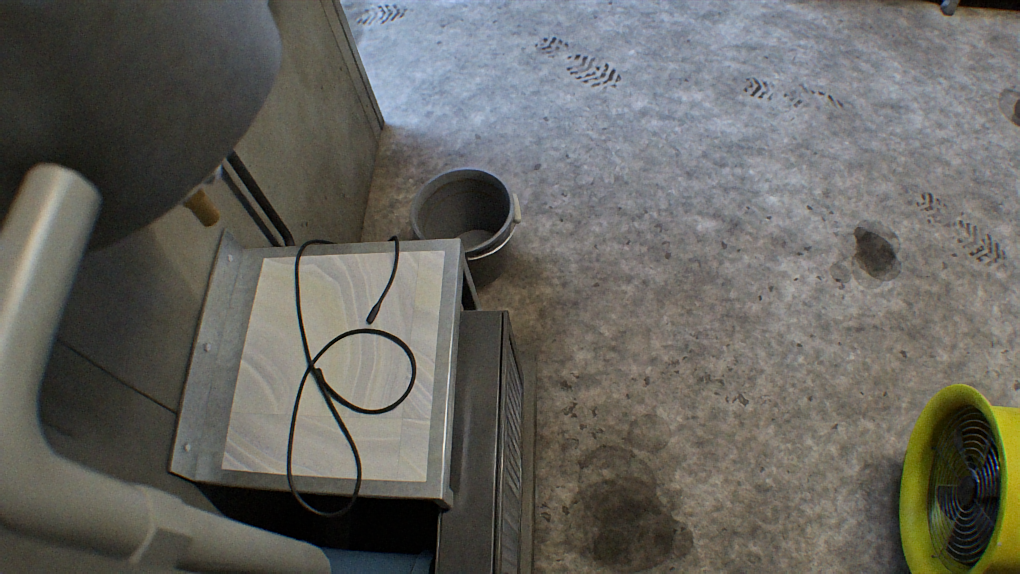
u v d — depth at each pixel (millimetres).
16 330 239
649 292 1399
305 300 890
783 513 1138
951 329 1268
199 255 831
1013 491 740
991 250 1350
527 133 1656
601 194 1538
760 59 1726
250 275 923
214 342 854
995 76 1644
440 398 801
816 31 1777
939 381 1216
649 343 1341
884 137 1551
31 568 469
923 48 1720
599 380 1314
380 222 1566
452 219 1465
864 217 1435
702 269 1412
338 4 1341
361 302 879
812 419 1220
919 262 1360
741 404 1255
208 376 833
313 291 896
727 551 1118
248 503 932
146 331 703
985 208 1412
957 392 914
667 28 1820
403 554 889
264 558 472
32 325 248
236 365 852
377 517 1162
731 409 1252
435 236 1437
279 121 1082
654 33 1812
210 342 843
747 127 1601
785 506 1144
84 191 287
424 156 1655
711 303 1370
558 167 1591
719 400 1265
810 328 1315
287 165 1122
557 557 1151
